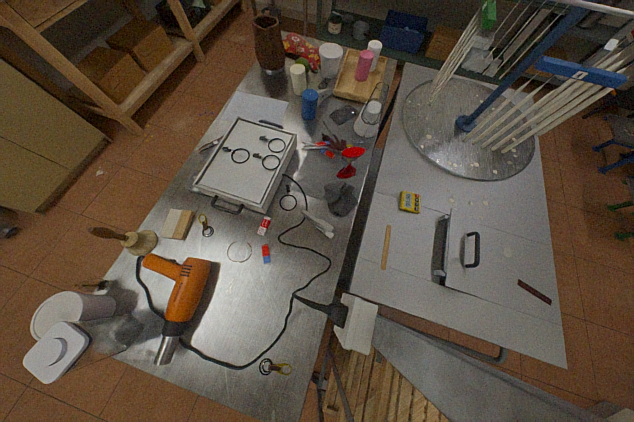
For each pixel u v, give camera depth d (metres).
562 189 1.688
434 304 0.571
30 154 1.237
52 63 1.138
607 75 0.422
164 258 0.584
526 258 0.633
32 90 1.168
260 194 0.597
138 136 1.693
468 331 0.549
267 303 0.552
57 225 1.386
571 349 1.246
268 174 0.624
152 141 1.681
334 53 0.816
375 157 1.507
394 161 0.750
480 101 0.887
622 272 1.444
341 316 0.323
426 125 0.821
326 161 0.734
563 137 1.910
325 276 0.586
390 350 0.233
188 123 1.769
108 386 1.079
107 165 1.576
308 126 0.794
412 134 0.799
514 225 0.674
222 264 0.585
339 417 0.619
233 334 0.521
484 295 0.586
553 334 0.556
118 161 1.595
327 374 1.143
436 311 0.564
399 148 0.774
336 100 0.855
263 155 0.649
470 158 0.768
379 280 0.588
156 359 0.453
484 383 0.117
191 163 0.707
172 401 1.068
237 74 2.031
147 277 0.563
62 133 1.343
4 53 1.242
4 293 1.219
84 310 0.444
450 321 0.556
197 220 0.631
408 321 1.263
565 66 0.429
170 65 1.755
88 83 1.282
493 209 0.693
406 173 0.732
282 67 0.885
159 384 1.092
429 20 2.074
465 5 1.901
